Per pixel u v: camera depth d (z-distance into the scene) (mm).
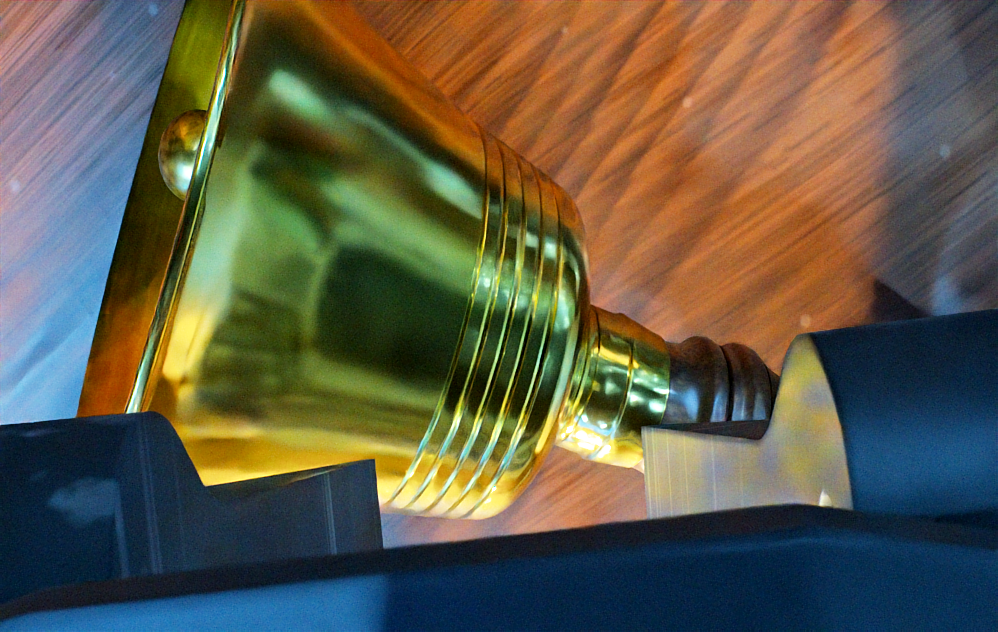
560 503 295
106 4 267
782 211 281
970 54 274
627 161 278
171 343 187
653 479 161
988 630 51
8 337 283
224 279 190
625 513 296
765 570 51
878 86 275
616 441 246
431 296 212
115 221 278
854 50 273
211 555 110
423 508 232
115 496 93
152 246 268
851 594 51
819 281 285
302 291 200
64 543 92
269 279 195
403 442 218
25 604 53
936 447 91
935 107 277
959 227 283
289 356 201
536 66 272
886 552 51
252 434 205
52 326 283
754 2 271
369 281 206
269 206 194
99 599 52
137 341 263
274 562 54
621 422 244
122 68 270
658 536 51
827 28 272
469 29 270
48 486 94
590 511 296
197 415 196
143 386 186
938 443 91
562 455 293
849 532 50
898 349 94
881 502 90
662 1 270
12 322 282
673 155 278
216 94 185
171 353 187
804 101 276
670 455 150
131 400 186
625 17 271
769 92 275
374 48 218
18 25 268
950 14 272
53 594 53
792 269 284
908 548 51
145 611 51
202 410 196
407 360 212
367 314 206
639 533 52
